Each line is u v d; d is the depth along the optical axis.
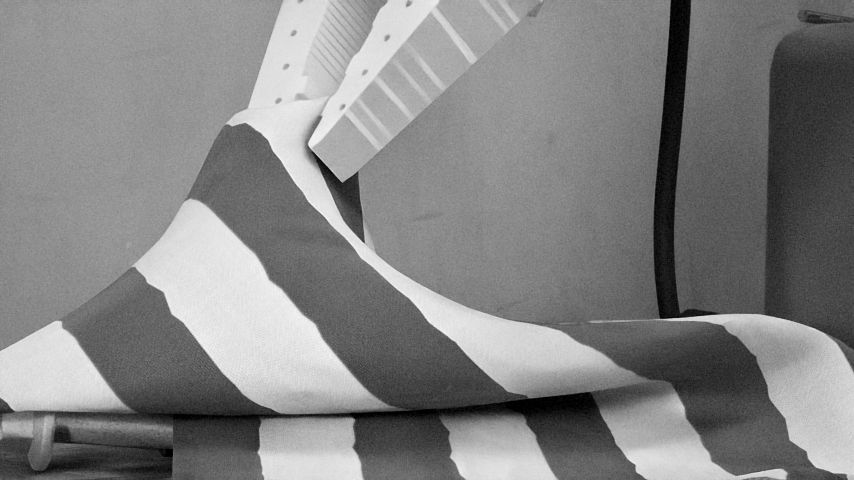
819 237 0.935
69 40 0.742
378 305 0.506
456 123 0.921
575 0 0.993
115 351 0.499
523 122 0.961
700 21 1.084
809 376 0.556
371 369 0.502
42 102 0.732
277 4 0.828
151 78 0.774
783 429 0.554
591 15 1.003
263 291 0.504
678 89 0.751
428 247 0.907
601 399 0.563
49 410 0.498
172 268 0.513
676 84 0.751
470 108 0.929
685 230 1.075
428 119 0.905
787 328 0.550
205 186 0.538
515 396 0.523
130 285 0.515
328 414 0.528
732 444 0.551
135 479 0.513
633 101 1.034
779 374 0.555
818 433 0.551
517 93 0.957
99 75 0.753
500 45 0.946
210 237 0.516
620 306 1.028
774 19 1.147
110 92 0.758
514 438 0.533
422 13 0.547
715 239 1.099
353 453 0.512
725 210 1.107
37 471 0.519
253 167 0.530
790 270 0.945
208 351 0.499
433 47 0.551
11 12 0.720
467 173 0.928
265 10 0.822
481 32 0.557
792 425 0.554
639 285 1.041
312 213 0.520
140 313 0.505
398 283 0.511
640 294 1.042
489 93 0.940
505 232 0.951
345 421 0.526
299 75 0.561
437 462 0.512
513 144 0.955
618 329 0.526
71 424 0.515
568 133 0.990
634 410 0.561
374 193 0.877
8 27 0.719
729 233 1.111
